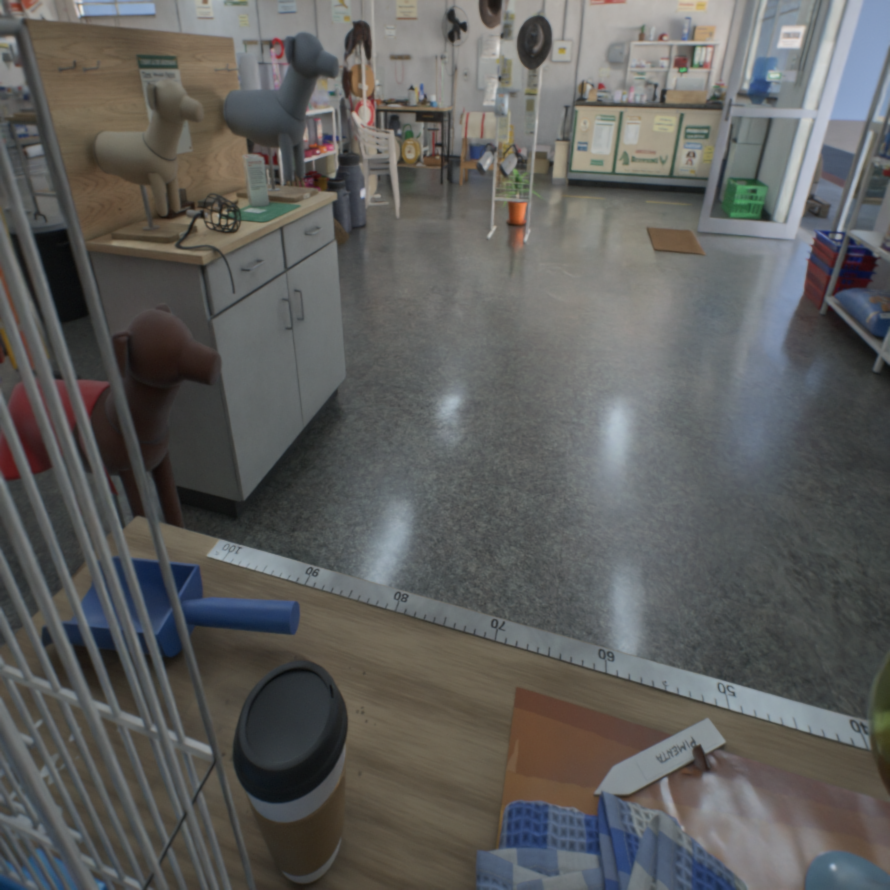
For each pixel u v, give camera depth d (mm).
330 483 2232
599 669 437
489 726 400
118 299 1775
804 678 1532
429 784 367
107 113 1730
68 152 1615
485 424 2615
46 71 1522
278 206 2147
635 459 2391
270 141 2195
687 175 7554
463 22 8969
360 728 398
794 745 391
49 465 1567
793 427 2619
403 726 399
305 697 292
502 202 7022
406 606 487
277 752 270
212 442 1914
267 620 426
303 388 2349
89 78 1654
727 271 4669
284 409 2206
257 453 2042
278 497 2156
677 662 1570
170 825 346
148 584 482
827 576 1844
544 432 2562
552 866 316
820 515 2099
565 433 2557
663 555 1917
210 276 1659
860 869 323
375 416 2666
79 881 114
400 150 8300
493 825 347
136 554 537
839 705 1468
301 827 279
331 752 276
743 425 2630
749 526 2044
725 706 413
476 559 1893
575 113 7659
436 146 9946
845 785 369
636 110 7420
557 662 444
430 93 9851
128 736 175
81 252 96
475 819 350
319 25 9960
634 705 414
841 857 330
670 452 2437
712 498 2177
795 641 1632
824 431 2593
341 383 2942
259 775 262
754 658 1583
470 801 359
